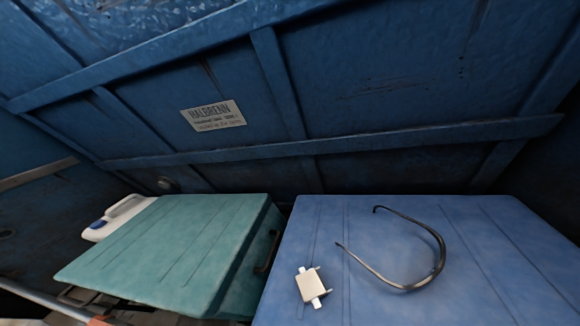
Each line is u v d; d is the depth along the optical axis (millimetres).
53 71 527
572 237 378
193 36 370
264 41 355
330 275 336
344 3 300
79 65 480
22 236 713
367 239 386
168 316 629
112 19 389
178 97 518
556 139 391
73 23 411
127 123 648
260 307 314
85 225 879
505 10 277
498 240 328
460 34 307
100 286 426
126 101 566
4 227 678
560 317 230
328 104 450
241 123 548
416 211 424
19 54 503
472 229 357
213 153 658
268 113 504
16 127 720
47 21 418
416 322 254
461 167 527
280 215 705
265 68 395
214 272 394
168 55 411
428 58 341
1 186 676
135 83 507
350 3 302
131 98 553
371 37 332
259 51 371
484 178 524
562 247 298
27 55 501
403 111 429
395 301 281
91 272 471
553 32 286
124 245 540
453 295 272
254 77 431
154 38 389
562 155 383
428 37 318
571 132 364
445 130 425
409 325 253
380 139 478
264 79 431
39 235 751
